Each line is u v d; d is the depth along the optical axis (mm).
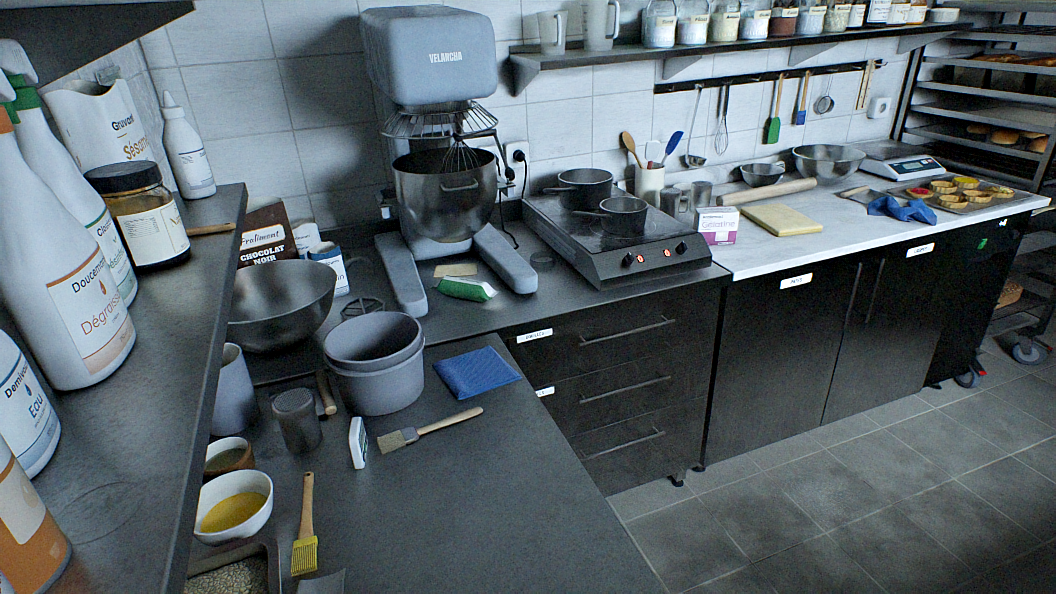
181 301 632
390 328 1265
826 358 2034
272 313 1496
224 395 1086
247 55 1604
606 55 1699
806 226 1869
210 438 1121
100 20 794
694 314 1711
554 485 977
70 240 477
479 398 1194
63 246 467
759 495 2071
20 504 310
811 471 2160
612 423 1786
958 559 1814
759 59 2204
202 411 468
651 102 2117
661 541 1919
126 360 532
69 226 484
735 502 2048
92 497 384
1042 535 1875
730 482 2130
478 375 1256
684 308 1686
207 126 1643
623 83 2045
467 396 1197
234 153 1697
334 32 1656
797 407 2098
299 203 1823
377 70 1418
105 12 793
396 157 1627
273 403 1046
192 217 880
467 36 1258
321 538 903
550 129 2020
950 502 2007
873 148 2407
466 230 1494
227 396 1091
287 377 1292
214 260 729
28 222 445
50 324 460
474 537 892
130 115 813
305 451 1073
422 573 840
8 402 382
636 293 1567
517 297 1577
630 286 1604
